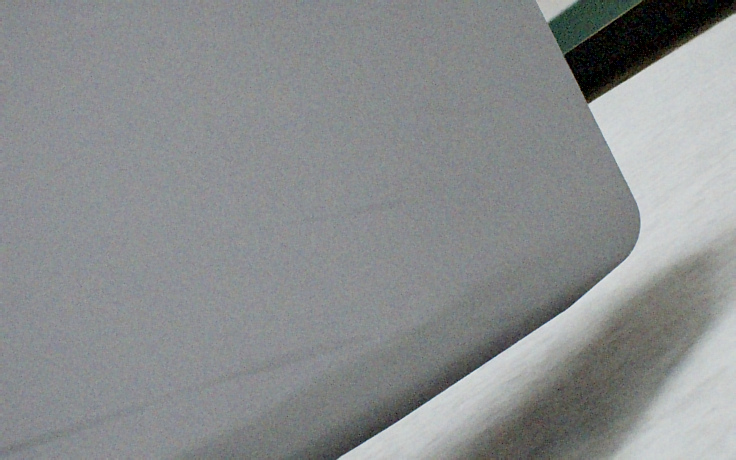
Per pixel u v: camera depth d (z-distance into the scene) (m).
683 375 0.114
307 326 0.090
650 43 0.912
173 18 0.096
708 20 0.683
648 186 0.240
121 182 0.088
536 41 0.122
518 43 0.120
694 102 0.330
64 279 0.084
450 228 0.101
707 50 0.476
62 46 0.091
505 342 0.118
